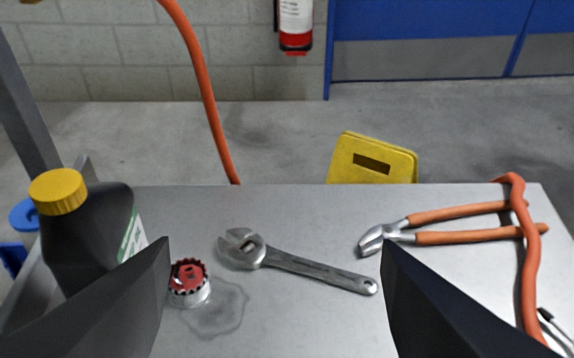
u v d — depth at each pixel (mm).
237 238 631
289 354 530
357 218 672
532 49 2460
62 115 2410
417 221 649
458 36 2411
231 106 2450
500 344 82
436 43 2433
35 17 2207
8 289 1215
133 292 100
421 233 630
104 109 2444
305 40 2083
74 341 81
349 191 711
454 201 693
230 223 669
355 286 582
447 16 2344
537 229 639
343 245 638
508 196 699
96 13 2187
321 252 630
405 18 2349
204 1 2140
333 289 589
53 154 700
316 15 2177
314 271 597
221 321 560
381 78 2564
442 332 90
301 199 701
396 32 2395
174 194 713
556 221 665
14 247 1463
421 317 98
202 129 2313
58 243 432
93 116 2402
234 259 606
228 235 642
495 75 2555
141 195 713
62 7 2173
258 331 550
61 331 83
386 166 1316
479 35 2409
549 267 611
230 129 2309
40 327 85
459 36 2411
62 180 418
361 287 581
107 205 461
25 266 551
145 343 109
